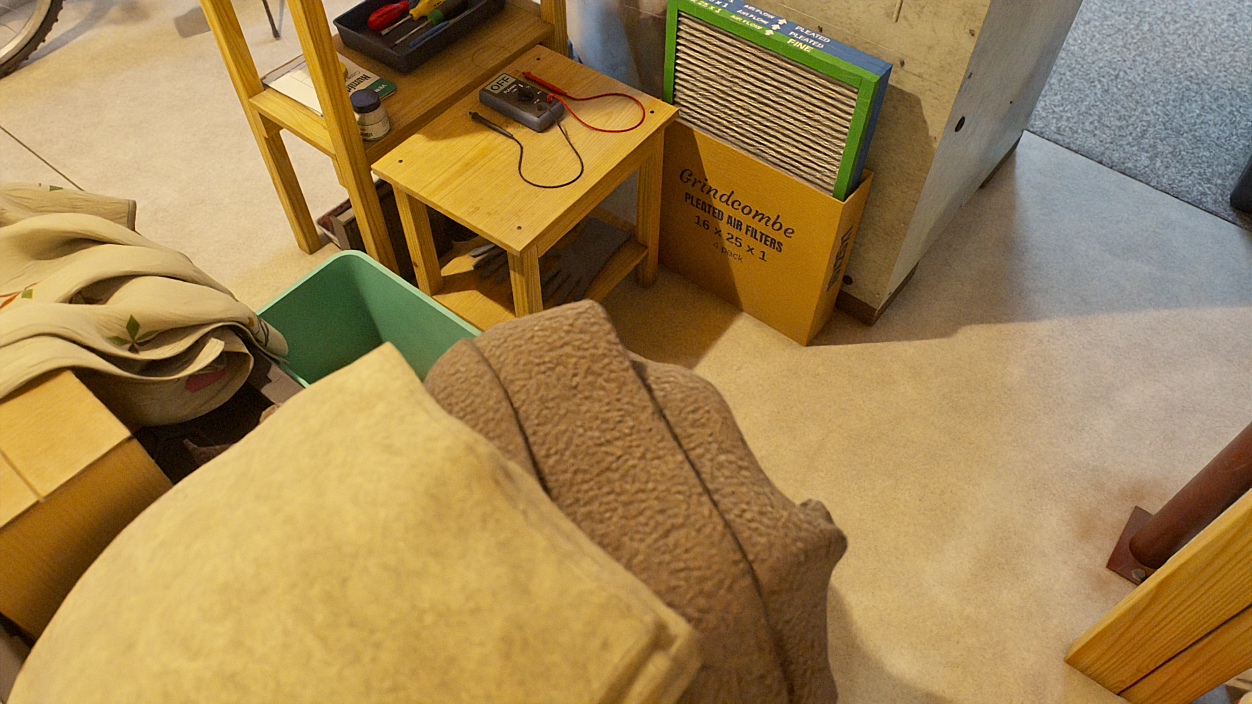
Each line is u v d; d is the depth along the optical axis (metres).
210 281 1.380
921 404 1.755
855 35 1.441
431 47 1.711
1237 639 1.173
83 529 0.945
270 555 0.743
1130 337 1.859
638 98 1.615
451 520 0.745
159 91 2.346
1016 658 1.452
